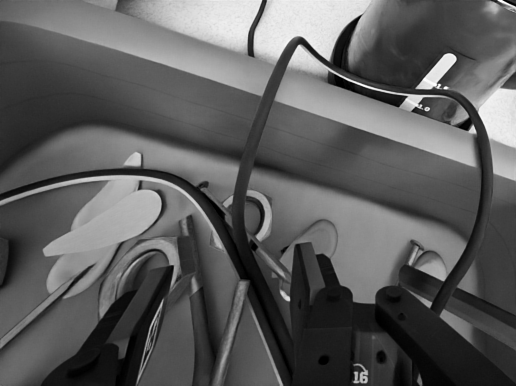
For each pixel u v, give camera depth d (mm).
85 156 190
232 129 175
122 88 161
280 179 211
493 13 193
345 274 194
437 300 157
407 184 187
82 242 166
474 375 80
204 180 199
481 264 213
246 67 148
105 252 169
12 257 163
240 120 165
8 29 134
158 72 143
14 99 160
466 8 198
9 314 155
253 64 150
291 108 145
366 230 210
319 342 80
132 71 147
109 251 169
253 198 187
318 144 169
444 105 265
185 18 342
